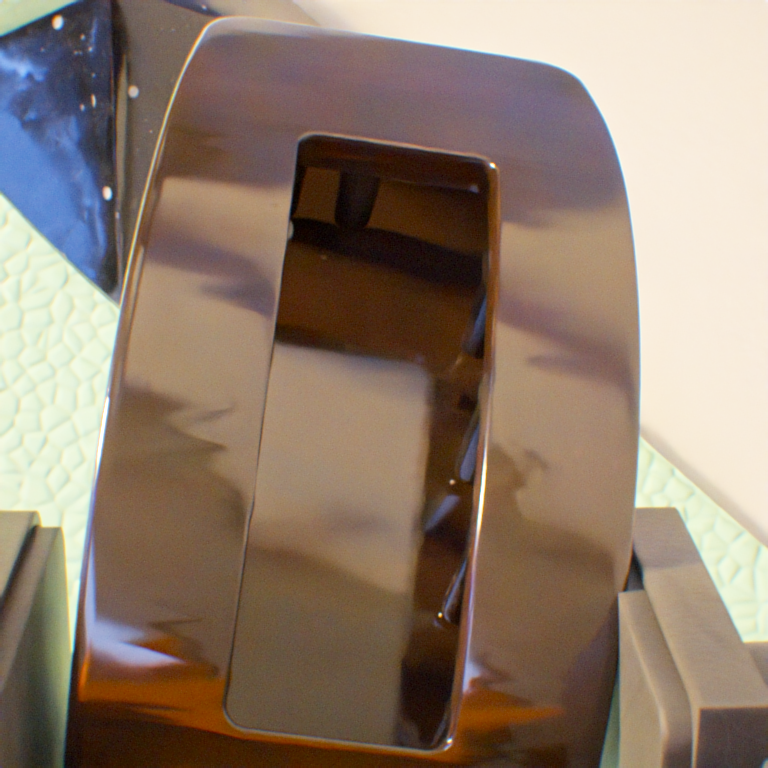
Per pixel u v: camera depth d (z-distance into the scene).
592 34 0.281
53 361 0.261
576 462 0.143
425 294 0.173
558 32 0.281
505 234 0.153
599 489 0.142
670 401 0.261
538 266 0.151
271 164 0.154
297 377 0.166
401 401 0.167
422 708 0.157
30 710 0.136
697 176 0.273
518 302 0.149
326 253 0.174
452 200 0.181
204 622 0.137
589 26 0.281
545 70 0.181
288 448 0.163
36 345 0.262
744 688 0.122
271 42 0.174
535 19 0.282
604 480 0.142
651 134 0.275
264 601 0.158
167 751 0.136
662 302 0.266
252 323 0.144
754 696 0.121
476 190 0.162
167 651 0.136
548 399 0.145
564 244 0.153
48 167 0.261
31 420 0.258
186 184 0.151
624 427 0.144
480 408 0.148
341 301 0.171
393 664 0.158
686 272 0.267
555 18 0.282
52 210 0.262
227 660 0.137
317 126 0.159
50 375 0.261
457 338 0.171
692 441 0.259
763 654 0.145
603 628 0.140
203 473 0.139
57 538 0.151
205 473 0.139
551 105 0.170
